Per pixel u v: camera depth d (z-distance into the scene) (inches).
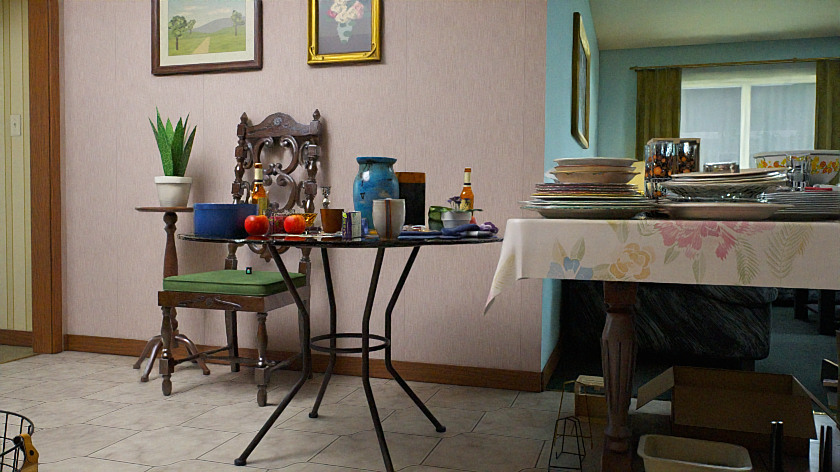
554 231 65.07
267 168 128.20
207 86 131.52
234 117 129.96
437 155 118.11
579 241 64.34
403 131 119.82
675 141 95.68
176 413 100.65
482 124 115.53
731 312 129.08
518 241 66.11
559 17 130.28
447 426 95.78
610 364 77.87
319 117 122.67
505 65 114.01
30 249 146.12
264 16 127.29
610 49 273.65
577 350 148.62
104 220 139.98
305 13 124.74
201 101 132.04
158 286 136.53
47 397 108.43
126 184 138.02
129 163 137.62
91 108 140.00
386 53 120.28
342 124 123.28
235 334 125.16
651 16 226.76
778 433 75.00
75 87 141.04
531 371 114.09
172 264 123.69
